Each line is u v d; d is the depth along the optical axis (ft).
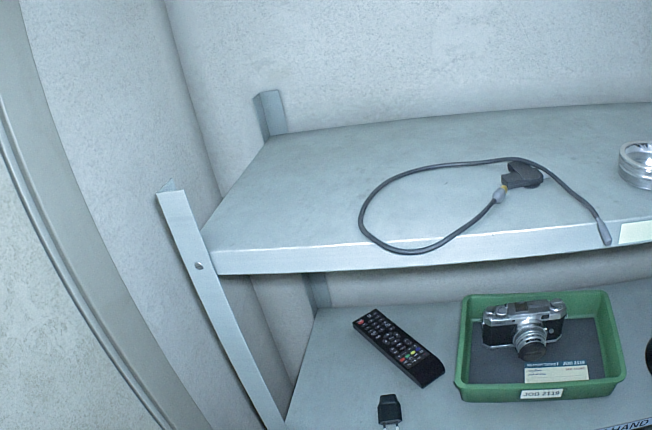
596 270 2.378
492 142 1.713
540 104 1.985
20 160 1.149
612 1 1.647
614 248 2.282
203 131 2.385
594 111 1.813
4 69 1.060
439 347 2.337
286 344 3.120
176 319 1.991
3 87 1.061
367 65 2.060
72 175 1.375
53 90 1.330
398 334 2.400
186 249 1.407
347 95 2.152
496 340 2.168
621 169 1.268
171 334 1.932
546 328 2.035
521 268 2.464
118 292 1.559
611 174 1.315
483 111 2.064
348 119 2.213
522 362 2.065
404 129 2.009
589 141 1.558
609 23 1.704
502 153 1.611
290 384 3.327
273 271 1.397
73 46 1.422
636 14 1.641
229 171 2.482
